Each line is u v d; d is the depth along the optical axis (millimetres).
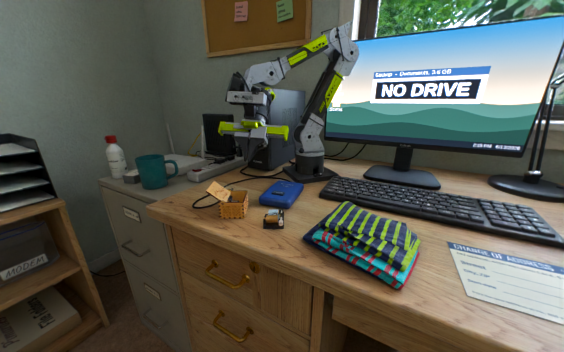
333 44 582
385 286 292
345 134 753
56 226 861
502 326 240
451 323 244
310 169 671
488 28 516
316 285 322
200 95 1283
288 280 393
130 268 858
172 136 1528
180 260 573
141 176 654
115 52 1211
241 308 497
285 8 894
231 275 477
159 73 1402
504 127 553
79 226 1194
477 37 530
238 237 396
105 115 1217
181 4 1157
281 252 357
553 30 471
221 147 1073
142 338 937
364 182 595
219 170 796
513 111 537
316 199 546
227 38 1069
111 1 1159
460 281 300
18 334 827
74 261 878
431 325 252
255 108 535
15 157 882
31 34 939
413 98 628
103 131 1220
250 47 1018
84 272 869
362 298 288
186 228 453
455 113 592
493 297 274
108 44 1178
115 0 1174
